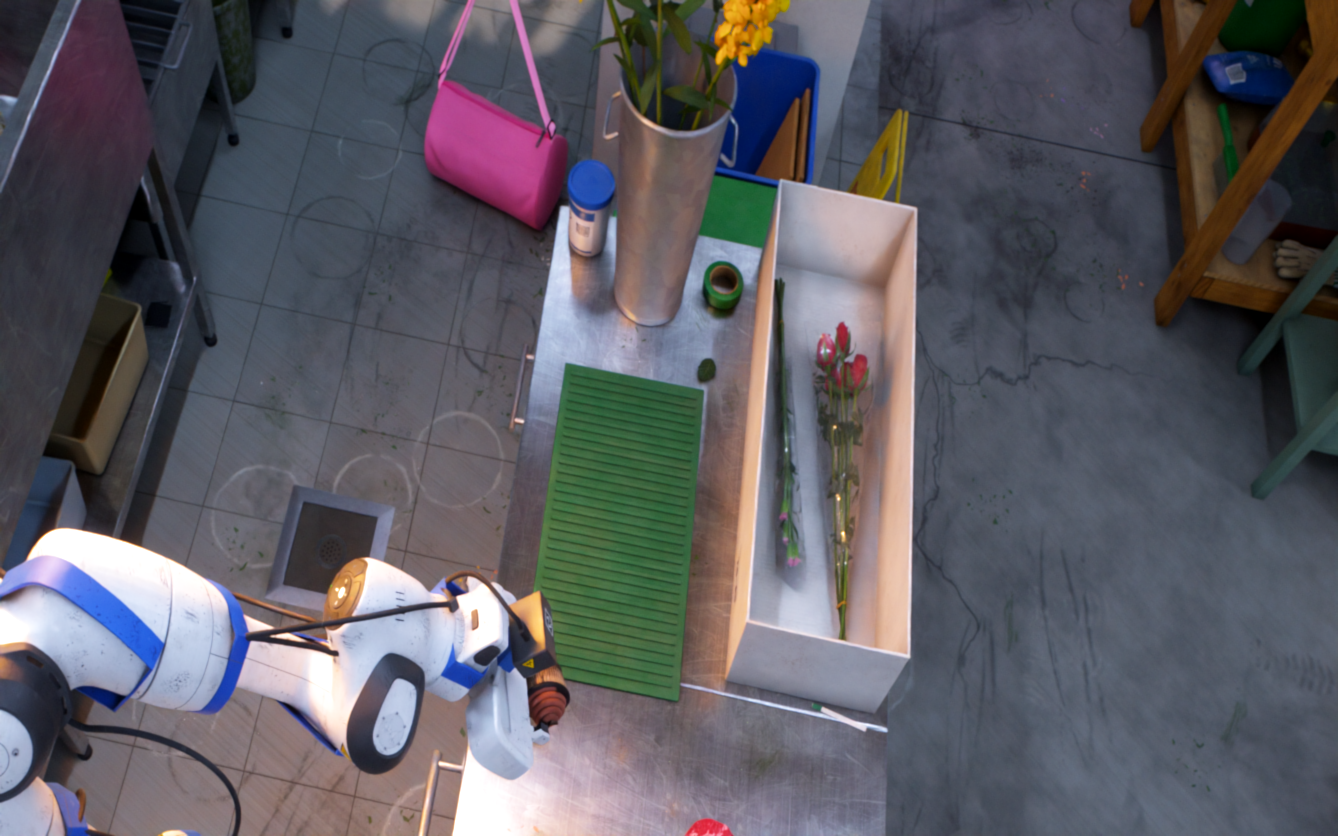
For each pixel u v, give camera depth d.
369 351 2.832
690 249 1.655
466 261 2.955
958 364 2.927
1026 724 2.563
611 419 1.690
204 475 2.672
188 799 2.383
